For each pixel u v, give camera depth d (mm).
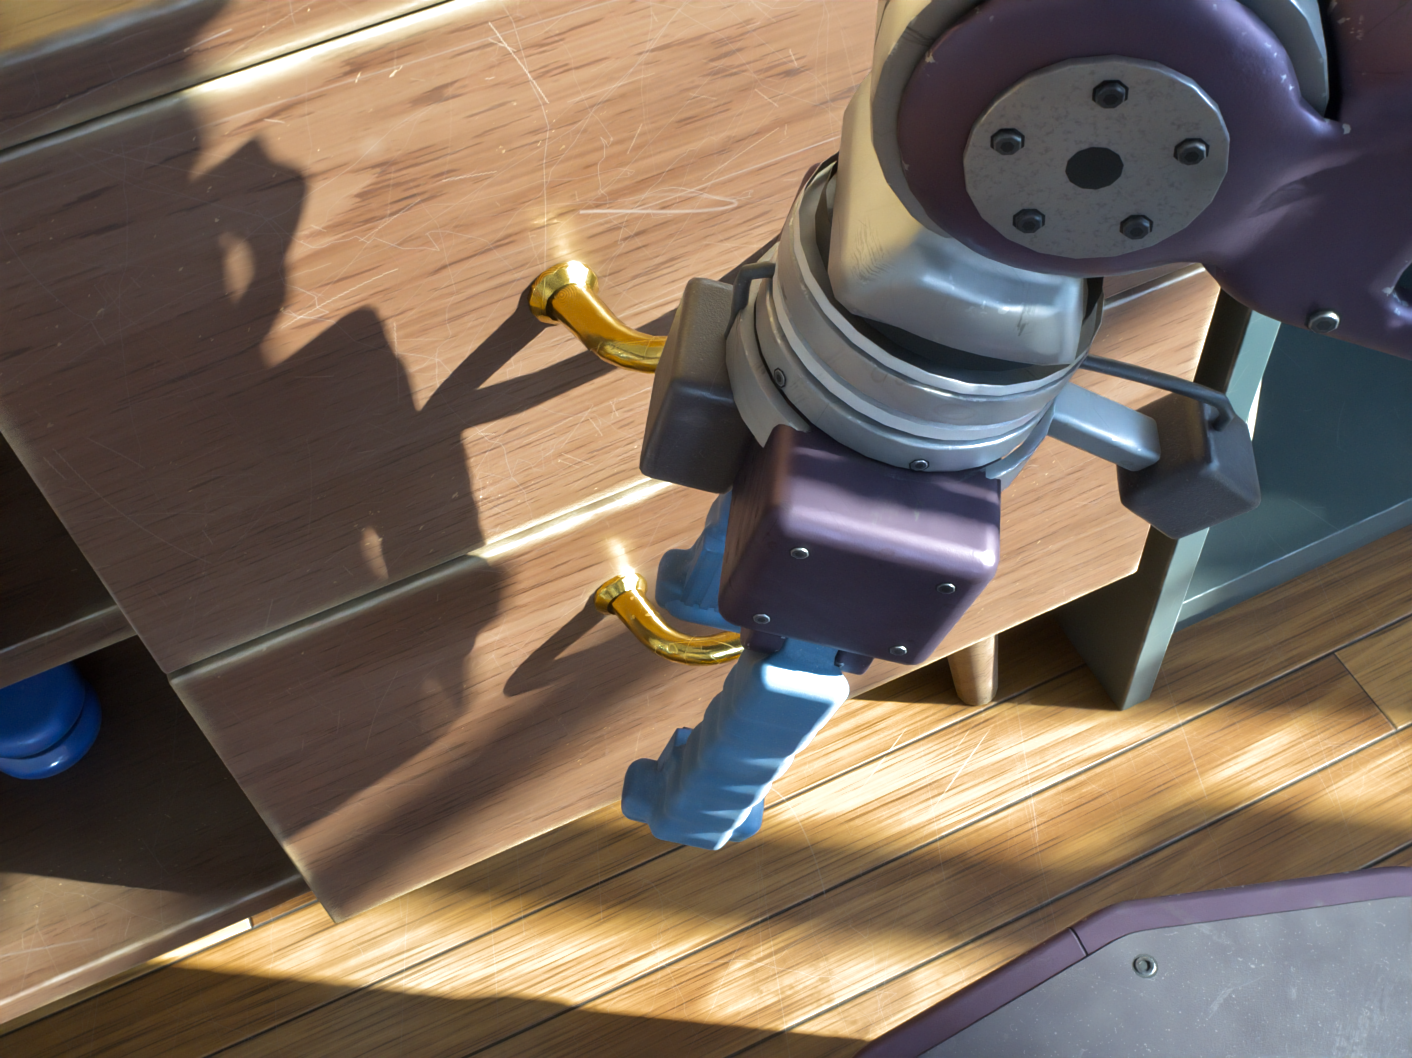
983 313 258
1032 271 255
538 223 404
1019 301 256
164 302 372
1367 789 812
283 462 430
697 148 408
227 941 808
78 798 673
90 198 342
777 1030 761
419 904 813
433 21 345
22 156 327
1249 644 869
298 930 809
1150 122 215
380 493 457
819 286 278
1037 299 257
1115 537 684
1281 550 797
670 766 412
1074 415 324
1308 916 511
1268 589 888
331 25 331
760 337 304
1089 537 674
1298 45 211
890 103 229
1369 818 803
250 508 438
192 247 363
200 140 343
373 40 342
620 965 786
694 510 532
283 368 404
